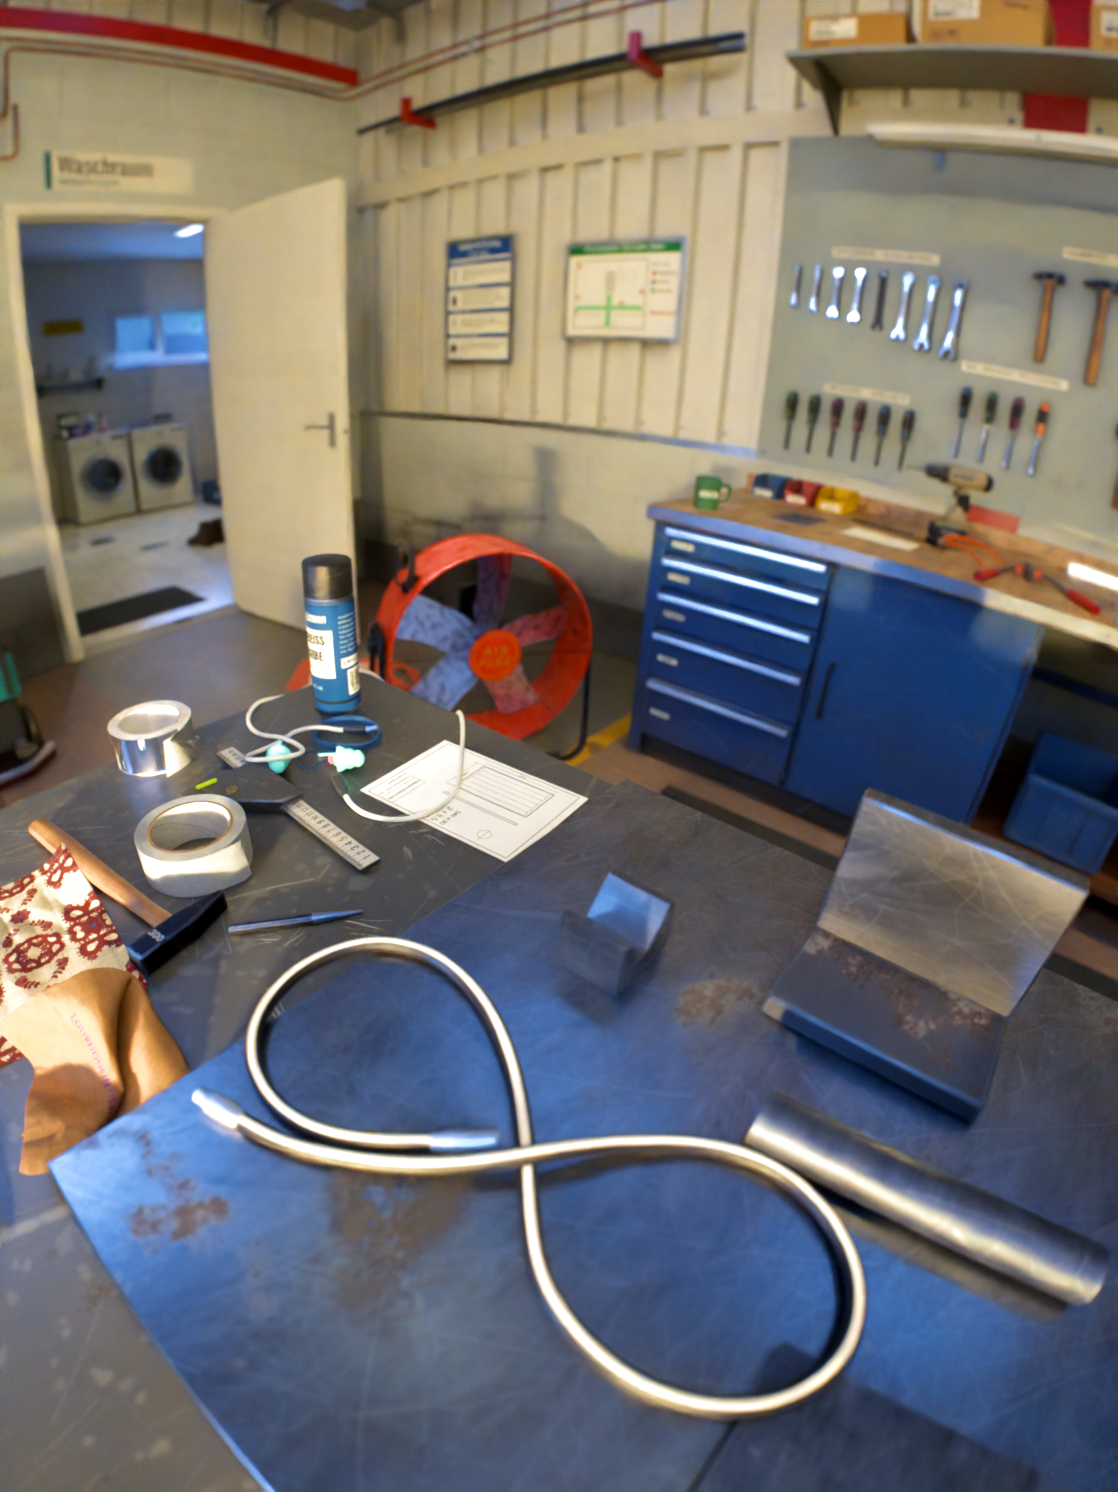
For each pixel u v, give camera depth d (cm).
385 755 84.9
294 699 97.5
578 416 291.5
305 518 307.3
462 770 81.5
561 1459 20.9
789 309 210.7
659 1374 23.9
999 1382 21.4
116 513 617.4
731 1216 30.5
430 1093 36.8
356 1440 21.2
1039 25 104.2
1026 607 141.8
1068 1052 37.5
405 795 77.4
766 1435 20.9
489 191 268.4
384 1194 31.4
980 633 154.3
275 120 261.2
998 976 38.1
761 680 202.3
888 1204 28.4
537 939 47.7
